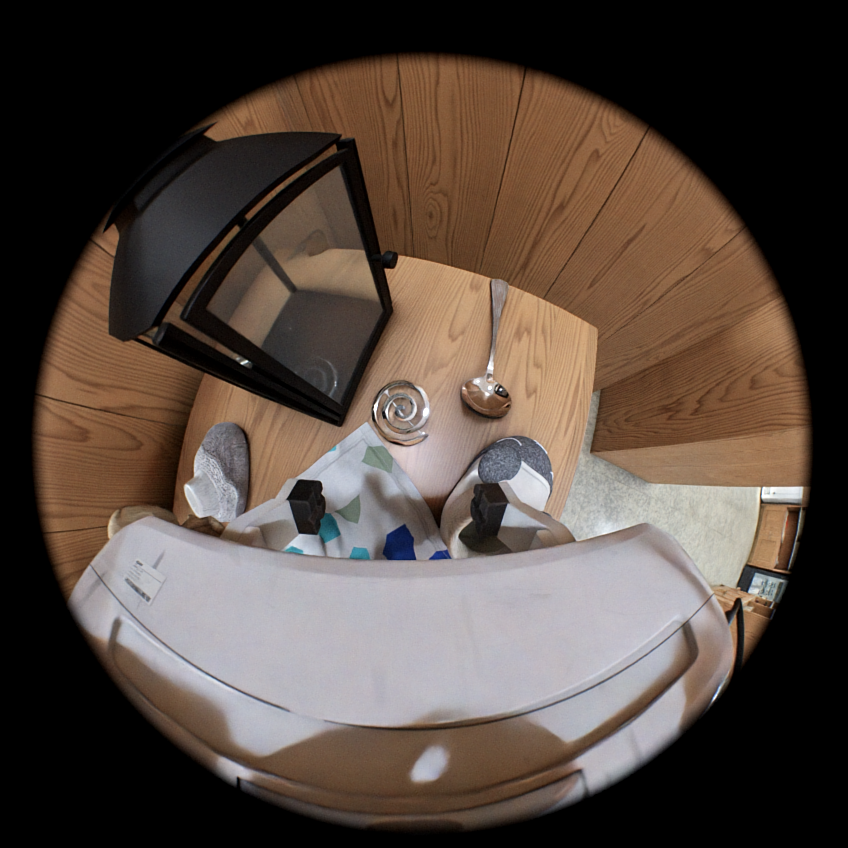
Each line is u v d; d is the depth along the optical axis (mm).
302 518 84
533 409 213
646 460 584
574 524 794
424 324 222
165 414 198
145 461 174
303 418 217
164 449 208
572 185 144
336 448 213
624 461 706
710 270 95
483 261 375
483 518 93
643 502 787
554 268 316
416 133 130
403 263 230
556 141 85
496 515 90
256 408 220
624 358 434
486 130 106
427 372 218
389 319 224
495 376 216
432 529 191
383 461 211
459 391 216
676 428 392
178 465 240
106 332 68
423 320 223
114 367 96
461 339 220
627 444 597
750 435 145
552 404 213
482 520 93
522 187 186
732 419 201
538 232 257
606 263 242
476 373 217
